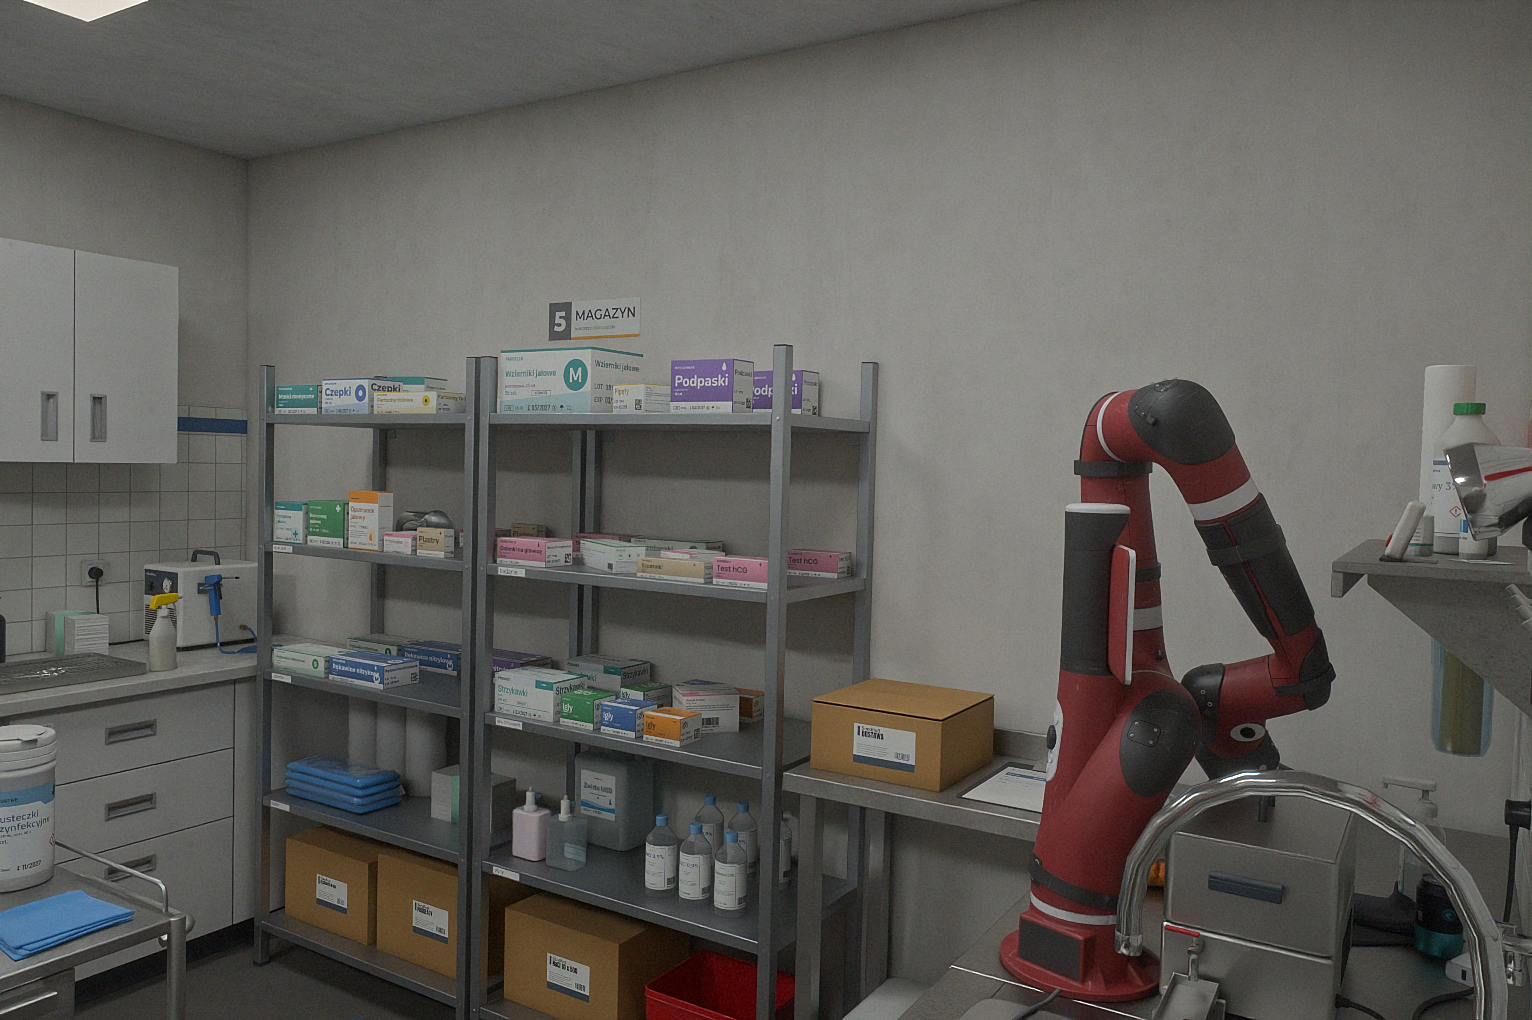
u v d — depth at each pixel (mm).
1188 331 2322
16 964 1499
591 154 3172
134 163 3685
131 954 3131
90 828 3022
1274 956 1290
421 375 3561
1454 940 1501
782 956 2876
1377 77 2132
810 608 2815
